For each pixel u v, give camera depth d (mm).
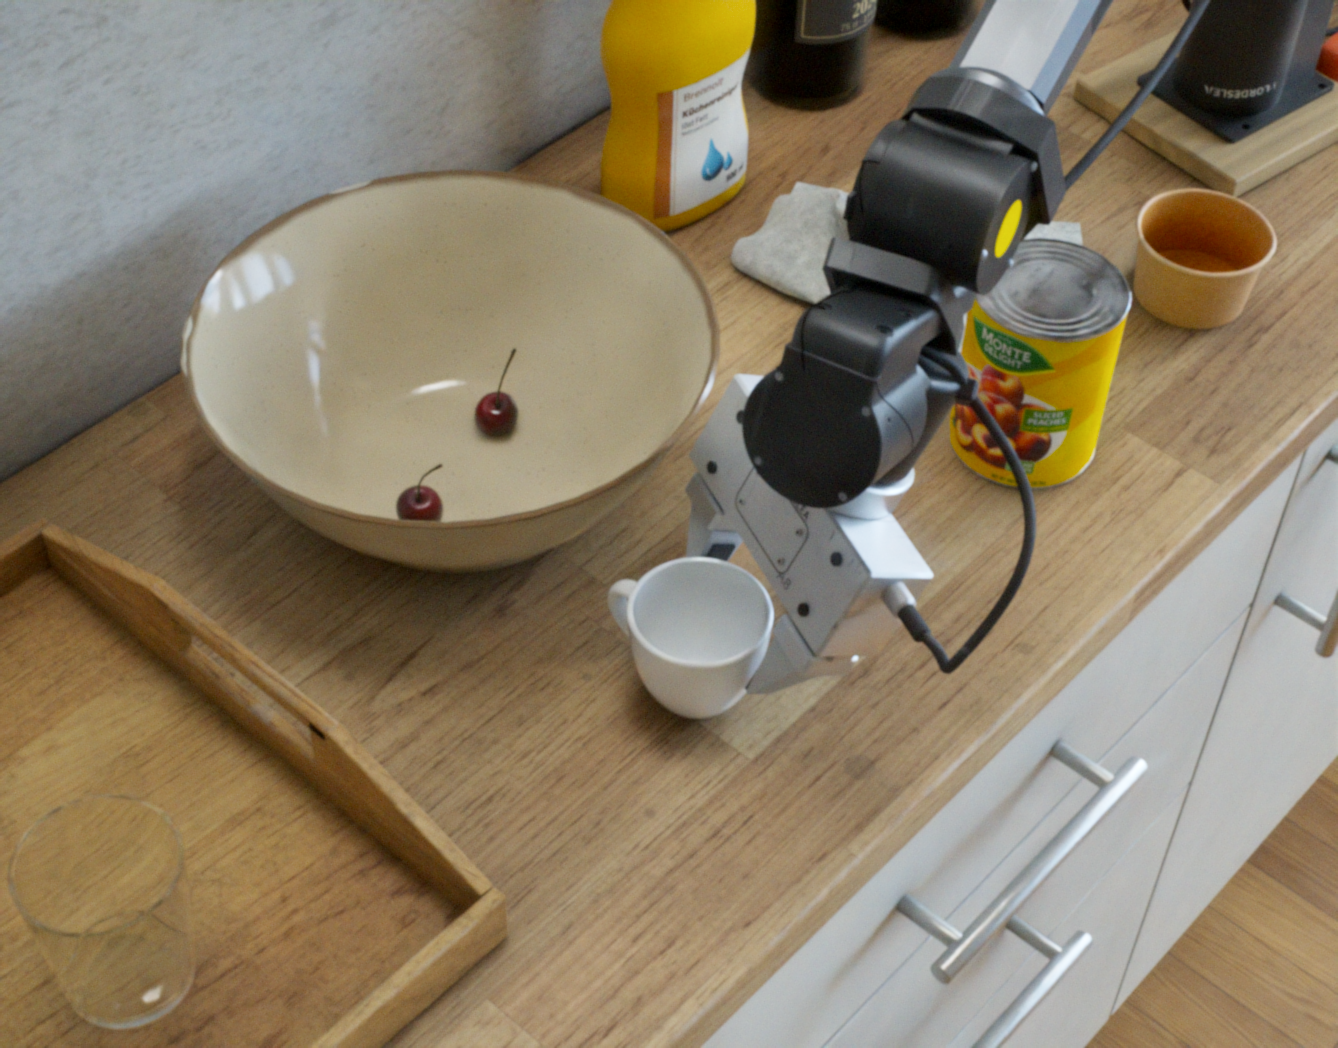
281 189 1090
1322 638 1278
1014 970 1271
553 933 870
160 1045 822
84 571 963
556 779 924
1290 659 1420
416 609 990
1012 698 962
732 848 901
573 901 881
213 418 947
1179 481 1062
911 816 922
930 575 860
